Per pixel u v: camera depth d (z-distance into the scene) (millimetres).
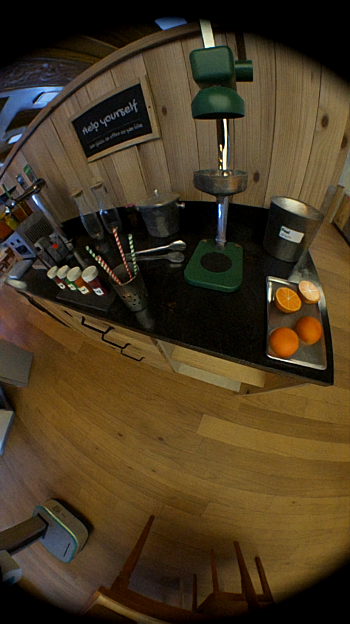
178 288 409
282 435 734
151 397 1100
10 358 1206
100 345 1428
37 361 1499
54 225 663
